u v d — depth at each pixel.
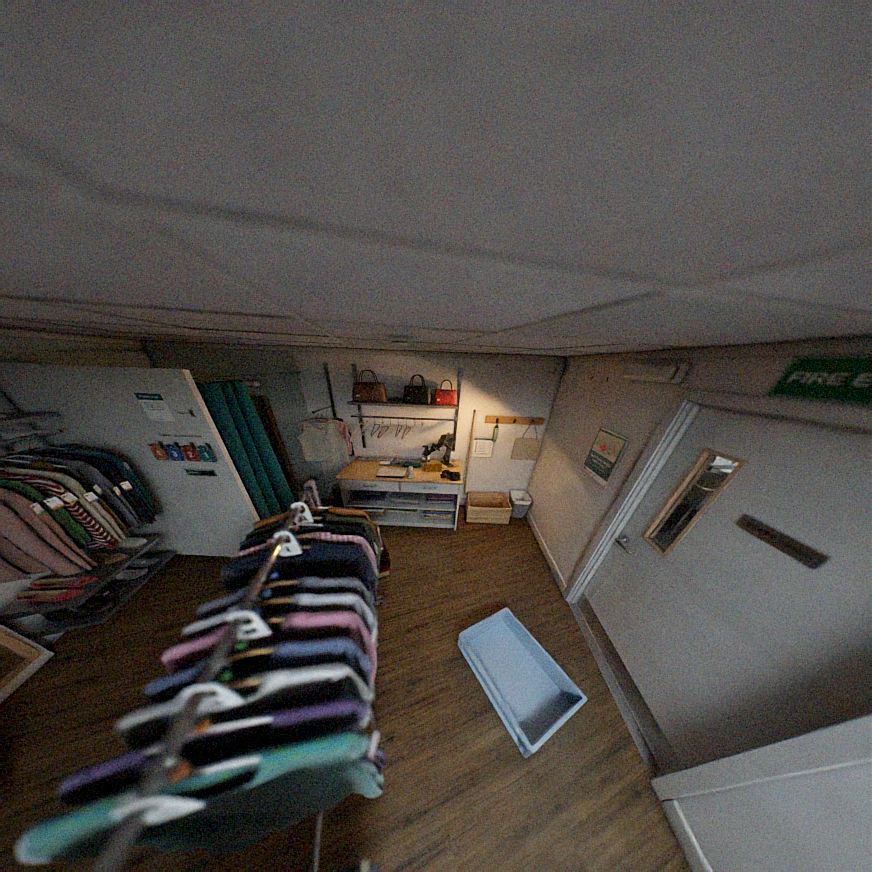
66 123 0.124
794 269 0.254
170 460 1.635
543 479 2.579
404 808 1.008
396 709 1.294
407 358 2.283
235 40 0.087
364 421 2.636
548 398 2.441
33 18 0.084
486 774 1.099
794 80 0.092
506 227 0.200
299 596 0.698
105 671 1.402
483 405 2.500
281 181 0.158
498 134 0.118
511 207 0.173
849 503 0.658
